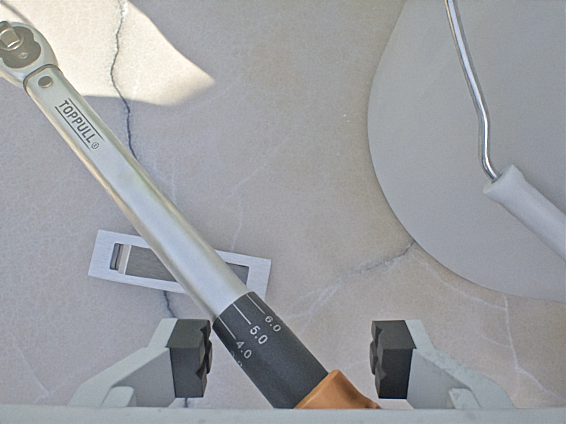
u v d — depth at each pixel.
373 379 0.309
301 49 0.341
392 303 0.318
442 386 0.110
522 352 0.317
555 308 0.323
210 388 0.303
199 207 0.320
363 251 0.322
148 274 0.252
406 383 0.122
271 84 0.336
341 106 0.336
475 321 0.319
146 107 0.328
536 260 0.196
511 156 0.157
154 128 0.326
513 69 0.135
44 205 0.314
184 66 0.334
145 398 0.113
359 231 0.324
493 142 0.163
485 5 0.140
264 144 0.329
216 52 0.337
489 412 0.085
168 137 0.326
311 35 0.343
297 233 0.321
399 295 0.319
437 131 0.202
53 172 0.318
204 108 0.330
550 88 0.124
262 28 0.342
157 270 0.256
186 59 0.335
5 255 0.308
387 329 0.127
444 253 0.290
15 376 0.297
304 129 0.332
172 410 0.086
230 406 0.302
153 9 0.339
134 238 0.293
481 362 0.315
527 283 0.236
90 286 0.308
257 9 0.344
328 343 0.311
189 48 0.336
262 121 0.331
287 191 0.325
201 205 0.320
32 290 0.305
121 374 0.106
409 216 0.296
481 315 0.320
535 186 0.154
